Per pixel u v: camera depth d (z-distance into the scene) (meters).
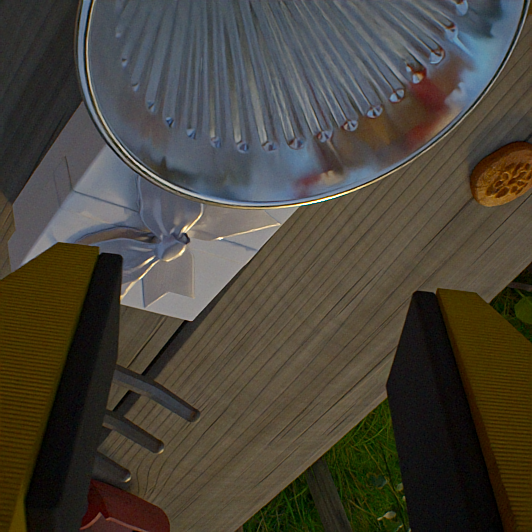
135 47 0.206
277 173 0.237
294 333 0.471
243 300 0.432
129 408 0.480
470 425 0.053
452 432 0.052
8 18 0.269
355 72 0.242
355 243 0.424
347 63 0.243
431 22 0.227
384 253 0.439
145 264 0.314
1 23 0.270
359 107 0.242
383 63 0.239
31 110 0.302
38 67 0.288
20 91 0.294
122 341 0.428
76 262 0.062
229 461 0.570
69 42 0.285
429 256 0.454
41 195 0.306
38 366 0.051
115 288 0.061
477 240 0.456
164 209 0.297
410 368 0.064
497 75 0.222
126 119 0.203
